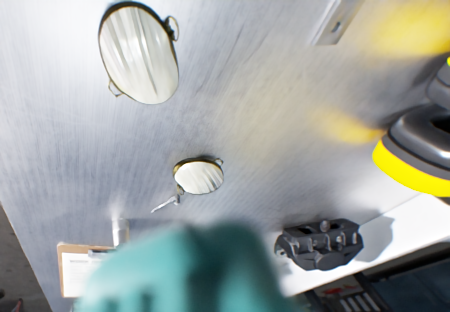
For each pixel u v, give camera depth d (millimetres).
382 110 205
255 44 154
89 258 415
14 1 128
